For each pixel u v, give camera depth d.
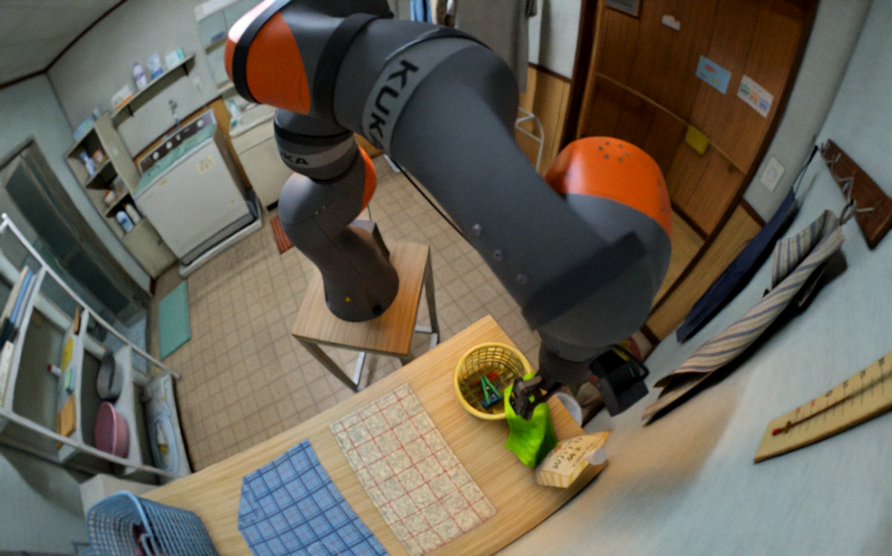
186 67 1.258
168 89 1.266
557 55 1.168
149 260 1.803
